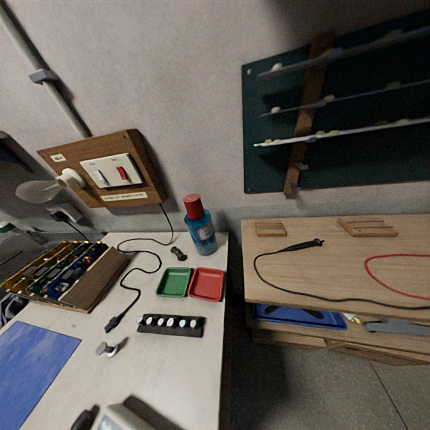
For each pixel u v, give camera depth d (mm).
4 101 332
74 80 282
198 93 264
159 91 271
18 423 210
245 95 250
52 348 286
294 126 269
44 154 363
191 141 324
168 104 283
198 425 183
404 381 580
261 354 718
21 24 241
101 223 616
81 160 357
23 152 424
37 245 529
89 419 197
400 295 218
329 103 240
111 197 430
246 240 374
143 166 339
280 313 485
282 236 360
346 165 299
